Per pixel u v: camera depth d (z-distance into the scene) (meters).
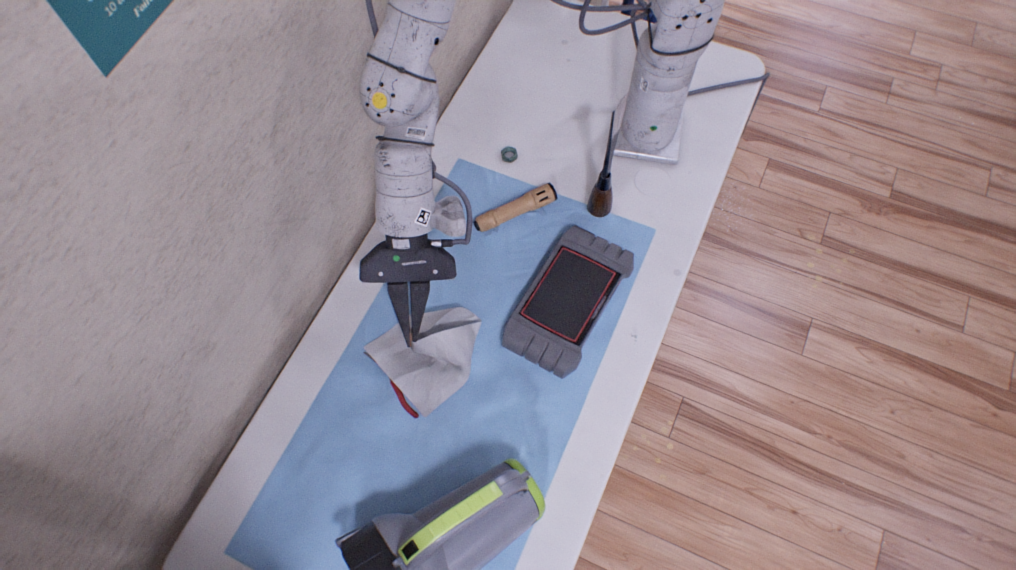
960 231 1.979
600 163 1.204
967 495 1.662
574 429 1.000
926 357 1.816
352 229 1.152
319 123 0.937
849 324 1.861
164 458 0.892
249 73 0.767
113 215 0.661
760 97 2.208
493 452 0.987
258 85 0.789
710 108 1.251
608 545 1.630
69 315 0.657
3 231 0.560
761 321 1.870
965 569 1.591
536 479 0.970
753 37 2.320
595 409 1.012
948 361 1.810
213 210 0.797
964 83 2.215
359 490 0.968
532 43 1.330
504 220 1.137
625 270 1.066
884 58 2.268
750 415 1.758
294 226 0.977
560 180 1.190
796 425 1.745
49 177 0.581
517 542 0.934
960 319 1.861
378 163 0.837
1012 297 1.886
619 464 1.712
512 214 1.137
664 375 1.810
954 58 2.261
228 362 0.949
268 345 1.035
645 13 1.007
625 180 1.187
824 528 1.636
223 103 0.746
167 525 0.960
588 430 0.999
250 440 1.003
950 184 2.049
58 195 0.596
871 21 2.341
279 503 0.963
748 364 1.818
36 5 0.516
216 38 0.700
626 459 1.717
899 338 1.841
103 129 0.614
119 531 0.861
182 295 0.803
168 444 0.889
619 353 1.050
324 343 1.067
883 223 1.996
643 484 1.689
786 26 2.339
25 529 0.709
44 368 0.653
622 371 1.037
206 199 0.779
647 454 1.721
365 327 1.076
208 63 0.703
